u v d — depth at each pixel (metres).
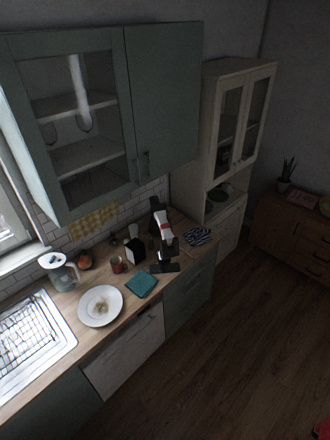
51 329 1.224
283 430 1.616
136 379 1.880
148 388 1.831
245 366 1.921
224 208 2.170
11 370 1.134
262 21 1.996
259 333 2.115
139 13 1.269
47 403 1.189
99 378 1.456
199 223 2.005
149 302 1.438
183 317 2.028
